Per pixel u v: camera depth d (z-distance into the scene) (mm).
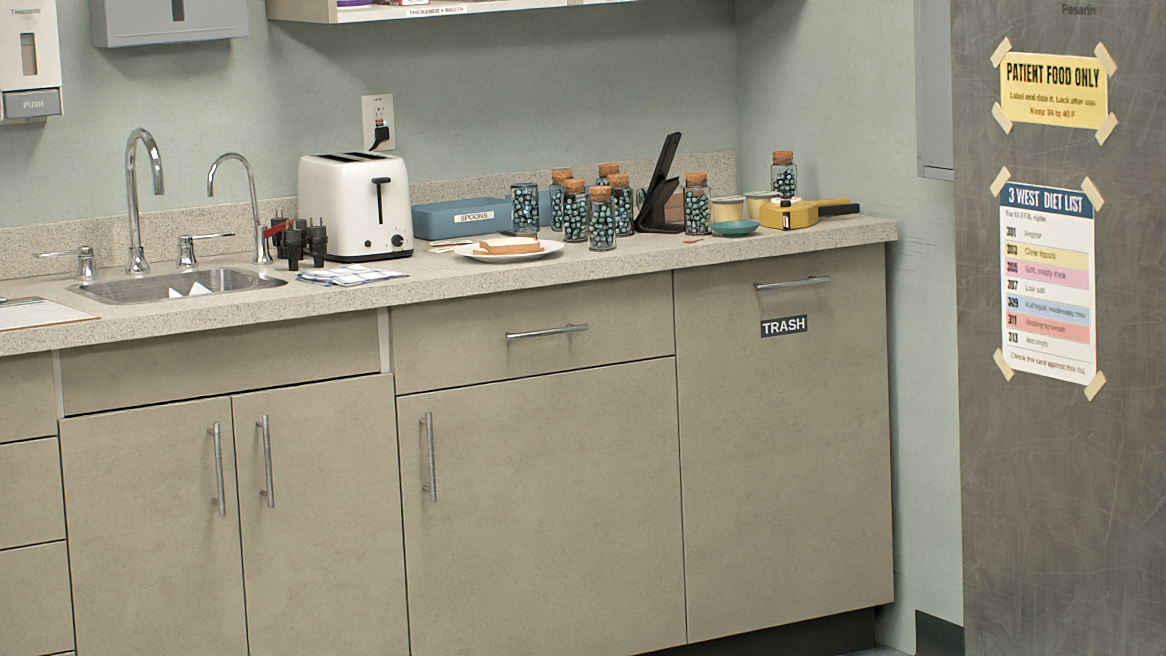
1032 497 4074
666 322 5305
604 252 5240
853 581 5600
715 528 5421
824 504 5540
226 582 4931
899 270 5544
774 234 5376
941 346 5449
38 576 4759
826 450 5526
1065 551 4020
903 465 5616
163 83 5366
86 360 4771
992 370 4123
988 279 4104
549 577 5253
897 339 5580
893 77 5481
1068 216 3916
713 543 5423
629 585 5342
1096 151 3847
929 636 5603
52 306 4864
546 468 5219
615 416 5277
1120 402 3868
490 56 5701
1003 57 4003
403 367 5046
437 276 5037
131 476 4817
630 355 5276
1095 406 3918
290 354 4955
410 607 5117
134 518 4830
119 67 5318
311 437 4975
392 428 5051
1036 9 3926
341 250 5239
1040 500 4058
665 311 5301
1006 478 4125
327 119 5543
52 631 4784
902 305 5550
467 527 5153
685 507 5381
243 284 5187
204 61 5401
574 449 5243
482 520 5166
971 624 4250
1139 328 3812
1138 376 3826
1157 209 3748
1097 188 3855
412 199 5632
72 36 5265
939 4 5148
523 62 5740
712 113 5978
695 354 5347
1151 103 3732
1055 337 3976
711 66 5961
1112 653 3952
